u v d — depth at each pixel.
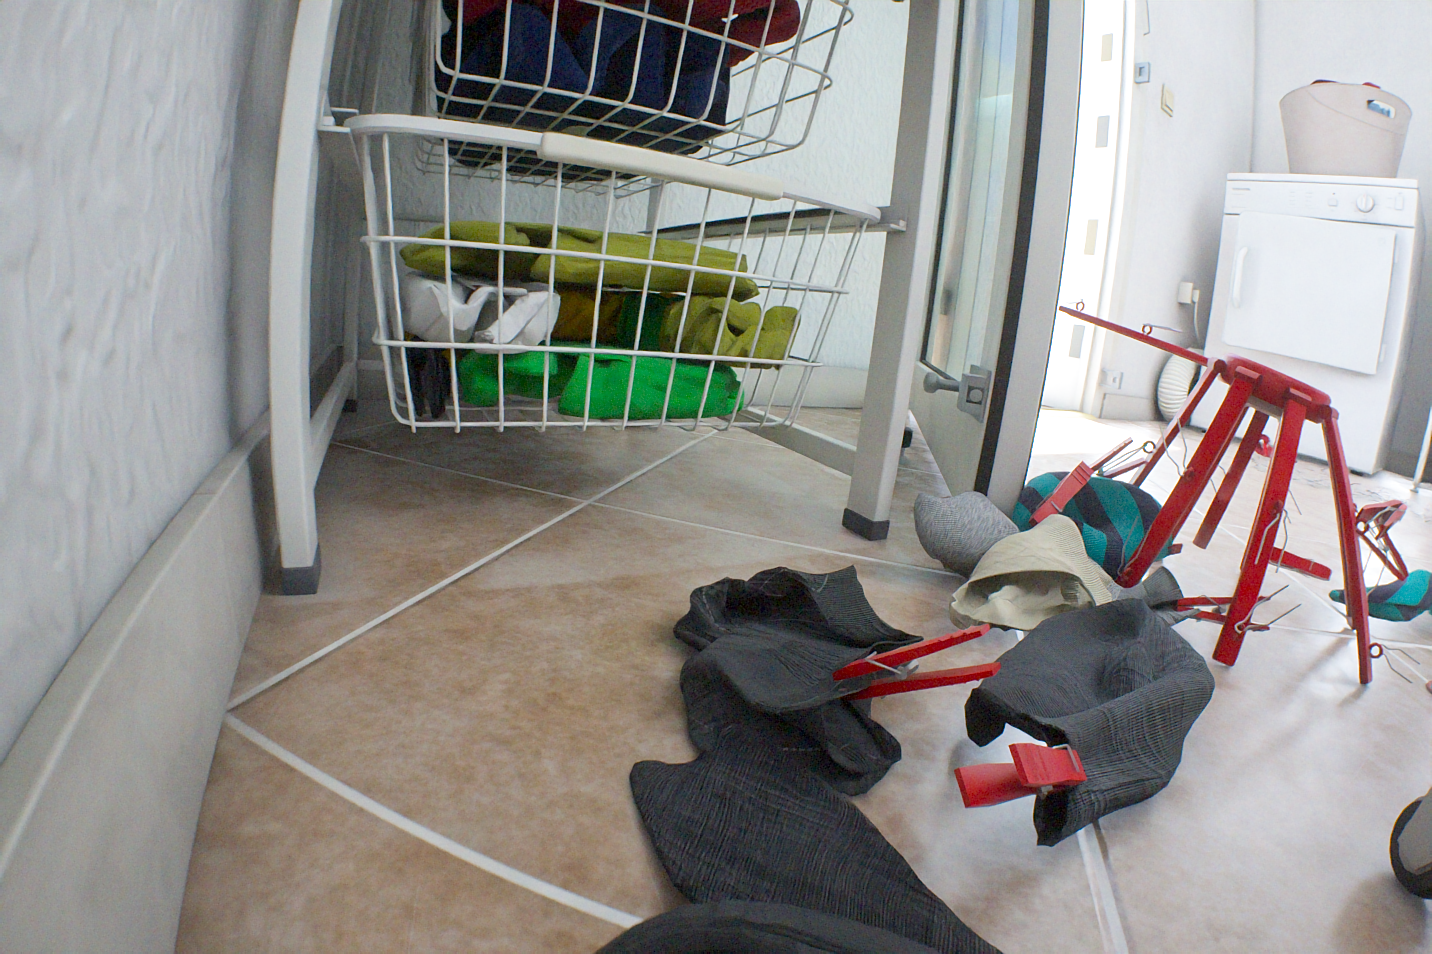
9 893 0.051
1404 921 0.119
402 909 0.135
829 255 1.081
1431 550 0.604
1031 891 0.161
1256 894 0.147
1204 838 0.176
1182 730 0.214
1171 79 1.541
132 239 0.139
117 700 0.105
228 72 0.202
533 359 0.387
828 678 0.261
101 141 0.109
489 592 0.322
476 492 0.475
